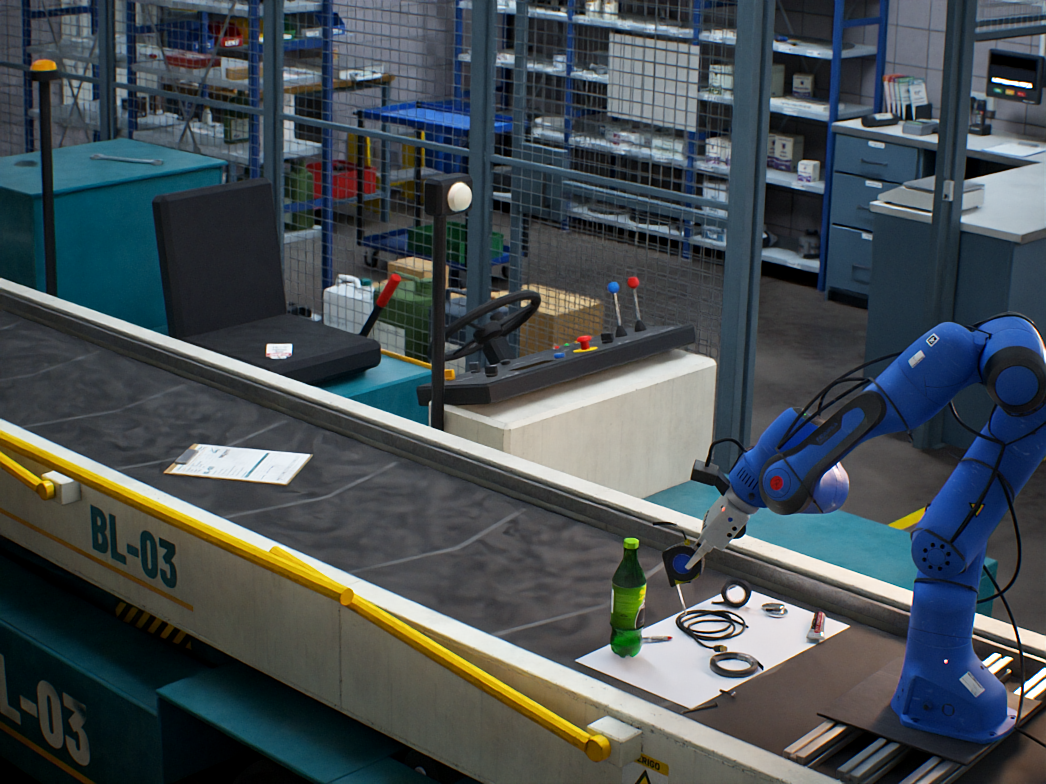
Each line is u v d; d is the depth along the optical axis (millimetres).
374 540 4072
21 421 4741
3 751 4504
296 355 5681
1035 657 3489
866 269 9519
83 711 4182
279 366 5582
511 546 4061
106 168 6330
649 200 6809
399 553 4008
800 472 3066
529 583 3877
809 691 3436
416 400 5913
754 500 3219
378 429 4639
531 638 3629
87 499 4276
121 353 5462
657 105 6692
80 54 8928
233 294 5956
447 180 4531
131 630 4364
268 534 4086
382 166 11074
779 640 3640
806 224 10449
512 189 7276
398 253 9898
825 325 9309
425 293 7822
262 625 3905
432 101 12022
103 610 4600
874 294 7759
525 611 3746
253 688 3955
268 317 6063
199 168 6391
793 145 10109
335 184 10847
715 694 3416
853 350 8910
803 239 10029
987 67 9129
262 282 6036
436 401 4700
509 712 3435
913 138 9158
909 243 7589
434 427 4723
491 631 3654
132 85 8576
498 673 3433
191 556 4031
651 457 5040
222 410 4867
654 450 5043
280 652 3881
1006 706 3216
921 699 3209
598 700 3275
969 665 3198
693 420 5140
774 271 10312
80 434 4661
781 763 3070
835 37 9509
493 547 4054
